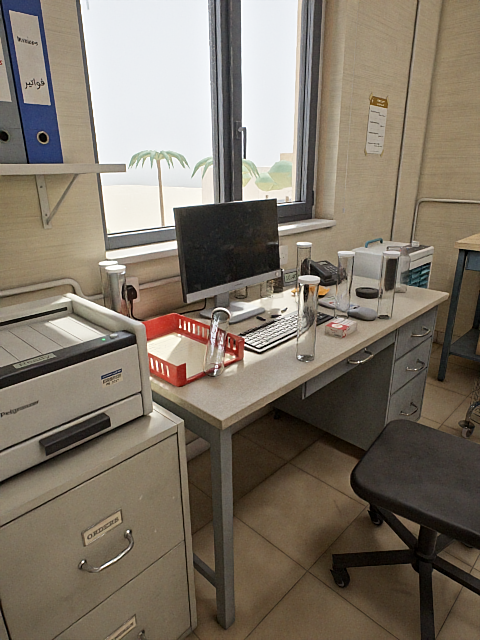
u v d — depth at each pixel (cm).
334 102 221.3
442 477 120.9
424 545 132.4
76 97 126.2
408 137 280.3
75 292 139.5
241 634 125.4
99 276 145.3
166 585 112.5
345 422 195.1
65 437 85.2
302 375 117.6
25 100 90.6
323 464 196.1
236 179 193.0
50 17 116.5
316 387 130.8
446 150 289.9
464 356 259.0
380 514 156.2
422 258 230.1
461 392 256.8
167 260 164.1
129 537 96.4
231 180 192.7
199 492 179.9
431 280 319.4
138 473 95.9
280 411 238.4
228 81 179.5
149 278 160.1
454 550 152.1
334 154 228.8
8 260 123.5
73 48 122.5
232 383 113.3
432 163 298.1
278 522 164.5
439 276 314.6
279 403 222.5
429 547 132.1
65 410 86.9
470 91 271.6
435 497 113.7
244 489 181.4
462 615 130.2
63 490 82.9
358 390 185.5
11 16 85.3
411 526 162.3
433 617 119.0
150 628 112.0
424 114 288.9
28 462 83.5
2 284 123.8
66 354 85.2
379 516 161.0
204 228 143.9
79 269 139.5
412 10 247.1
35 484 82.2
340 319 150.5
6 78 87.1
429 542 131.4
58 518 83.6
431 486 117.5
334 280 204.7
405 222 307.6
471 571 144.2
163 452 100.0
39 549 82.2
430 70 280.1
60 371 84.1
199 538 157.7
